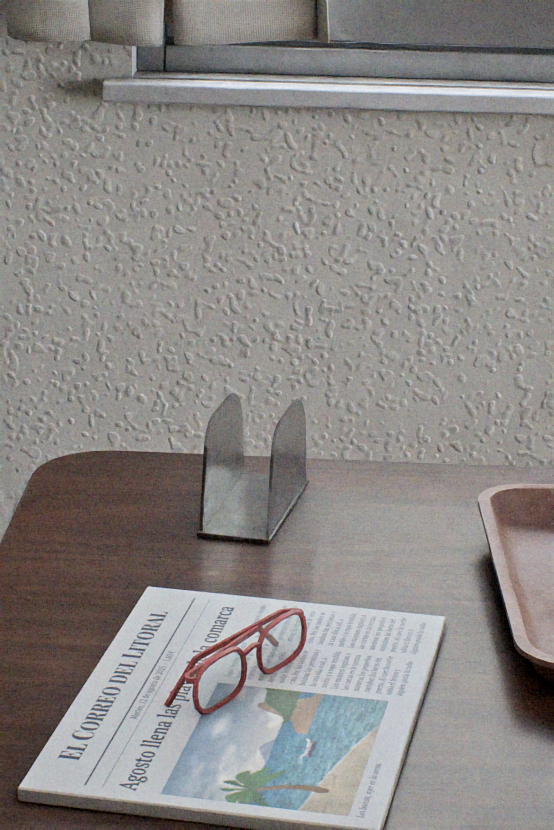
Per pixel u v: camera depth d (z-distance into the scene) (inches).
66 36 83.54
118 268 93.18
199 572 61.28
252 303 93.30
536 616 58.61
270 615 55.31
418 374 93.85
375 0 90.24
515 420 94.24
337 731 51.70
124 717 52.18
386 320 93.16
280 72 91.23
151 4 82.59
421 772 50.63
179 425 95.32
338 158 91.01
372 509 65.98
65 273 93.40
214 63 91.28
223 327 93.73
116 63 90.32
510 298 92.49
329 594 60.02
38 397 95.32
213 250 92.65
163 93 89.40
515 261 91.95
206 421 95.17
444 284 92.47
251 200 91.83
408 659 55.44
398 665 55.10
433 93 88.77
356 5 90.35
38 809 48.71
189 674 52.05
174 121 90.95
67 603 59.15
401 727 51.95
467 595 60.12
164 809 48.32
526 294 92.38
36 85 90.84
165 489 67.23
